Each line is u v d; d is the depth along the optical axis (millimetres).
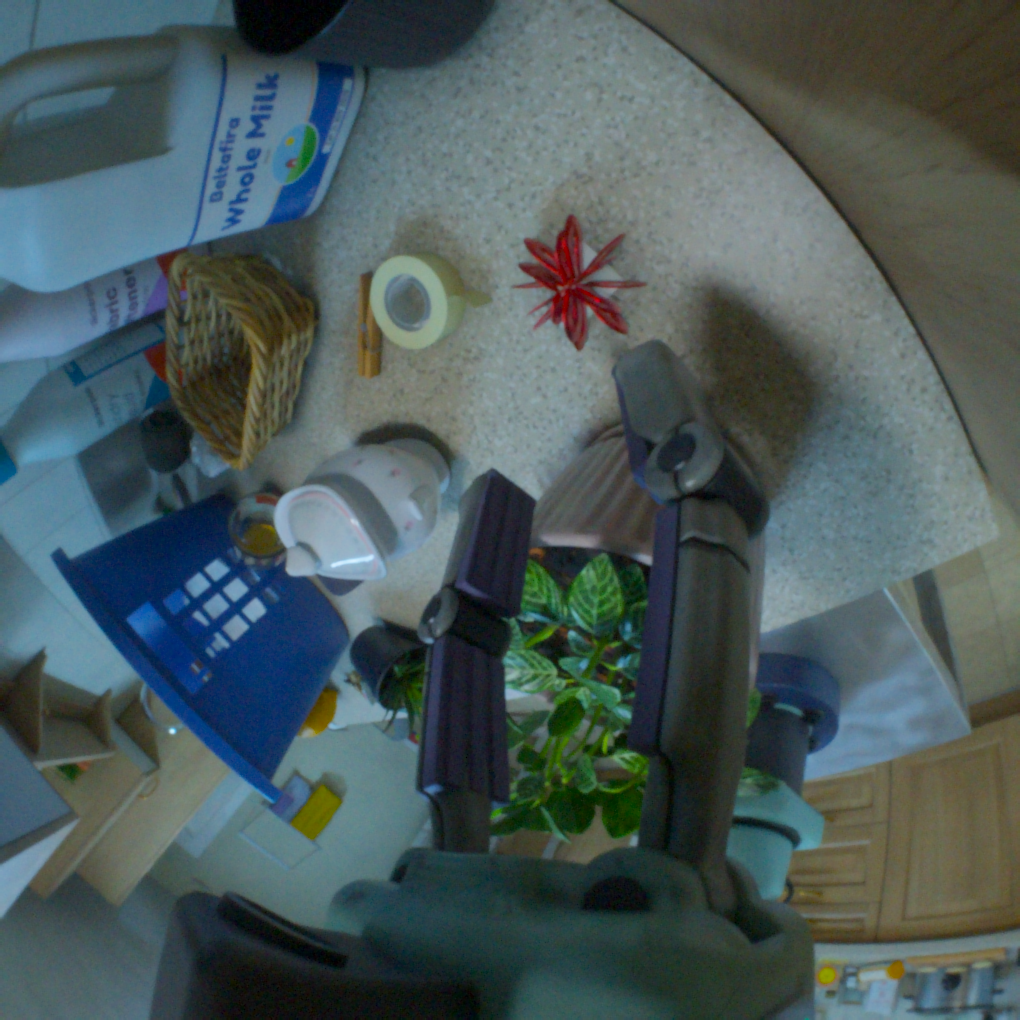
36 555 470
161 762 1583
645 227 178
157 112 110
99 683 1077
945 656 457
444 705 72
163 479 666
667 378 73
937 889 725
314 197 221
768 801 341
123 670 1230
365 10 93
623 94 143
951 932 586
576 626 185
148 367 345
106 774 1115
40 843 314
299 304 272
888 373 162
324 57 116
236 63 111
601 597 129
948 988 529
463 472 321
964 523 174
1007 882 559
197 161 136
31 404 256
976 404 112
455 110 174
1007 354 61
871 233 115
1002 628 936
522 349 245
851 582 229
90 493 523
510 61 149
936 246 66
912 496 184
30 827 314
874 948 714
